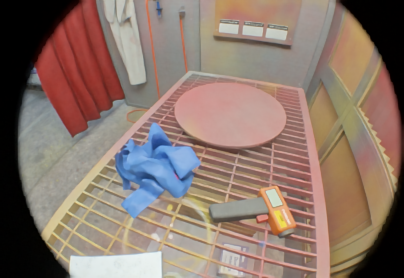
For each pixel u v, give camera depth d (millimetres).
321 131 985
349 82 747
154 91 1939
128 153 384
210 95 658
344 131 727
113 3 1242
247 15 1158
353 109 651
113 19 1358
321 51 1154
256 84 829
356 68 692
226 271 663
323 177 862
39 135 1783
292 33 1146
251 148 524
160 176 356
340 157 709
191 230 922
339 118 762
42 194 1245
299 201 389
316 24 1059
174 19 1333
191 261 809
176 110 580
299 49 1215
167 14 1318
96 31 1465
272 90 795
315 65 1236
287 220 314
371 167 477
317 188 413
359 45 674
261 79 1477
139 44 1522
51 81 1213
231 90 691
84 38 1346
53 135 1785
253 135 495
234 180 1010
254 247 860
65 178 1381
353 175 593
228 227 894
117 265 272
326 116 952
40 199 1209
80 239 1033
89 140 1735
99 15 1437
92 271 258
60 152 1600
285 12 1067
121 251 1008
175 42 1473
